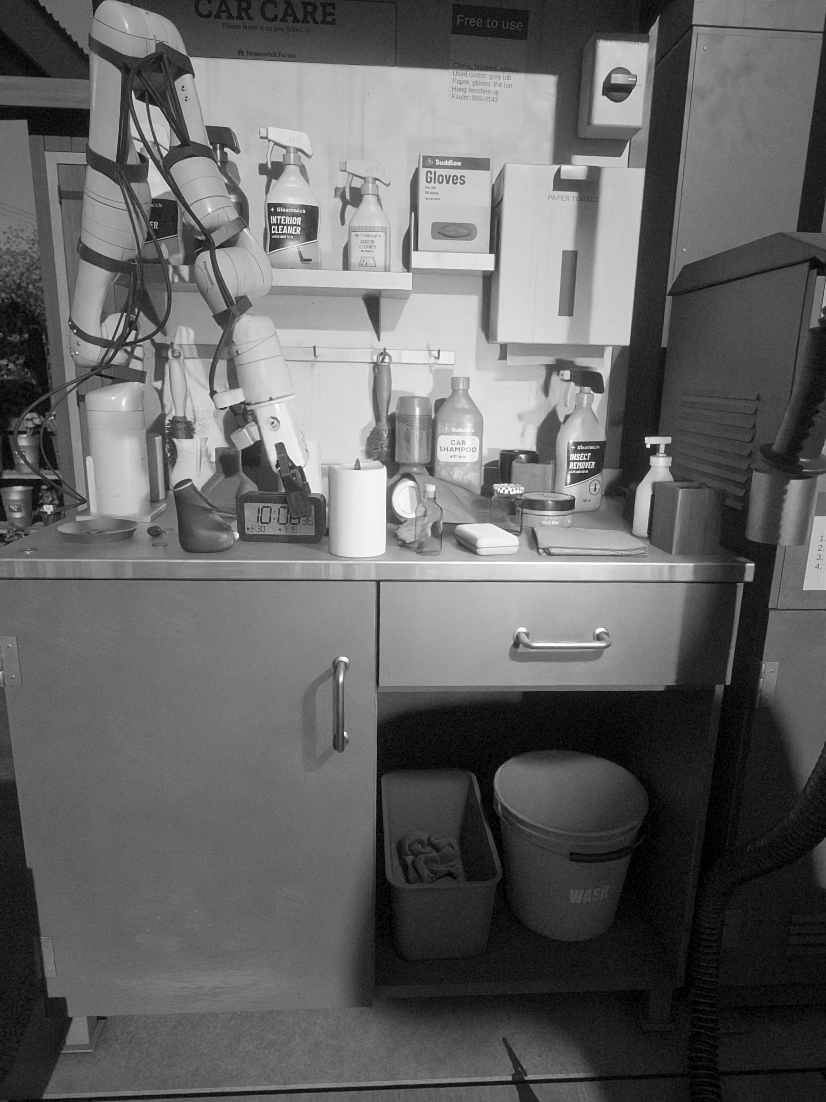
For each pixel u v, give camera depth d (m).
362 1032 1.274
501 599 1.042
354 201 1.444
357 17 1.367
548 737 1.741
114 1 0.908
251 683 1.050
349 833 1.120
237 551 1.037
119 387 1.191
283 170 1.423
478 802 1.457
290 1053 1.232
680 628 1.070
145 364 1.495
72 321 1.141
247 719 1.063
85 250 1.070
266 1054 1.229
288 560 0.998
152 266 1.306
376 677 1.083
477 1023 1.297
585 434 1.365
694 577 1.039
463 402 1.412
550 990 1.243
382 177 1.353
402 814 1.581
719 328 1.254
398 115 1.412
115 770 1.070
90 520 1.145
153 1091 1.163
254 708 1.060
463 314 1.509
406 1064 1.217
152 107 1.383
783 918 1.233
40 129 3.053
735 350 1.197
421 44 1.385
